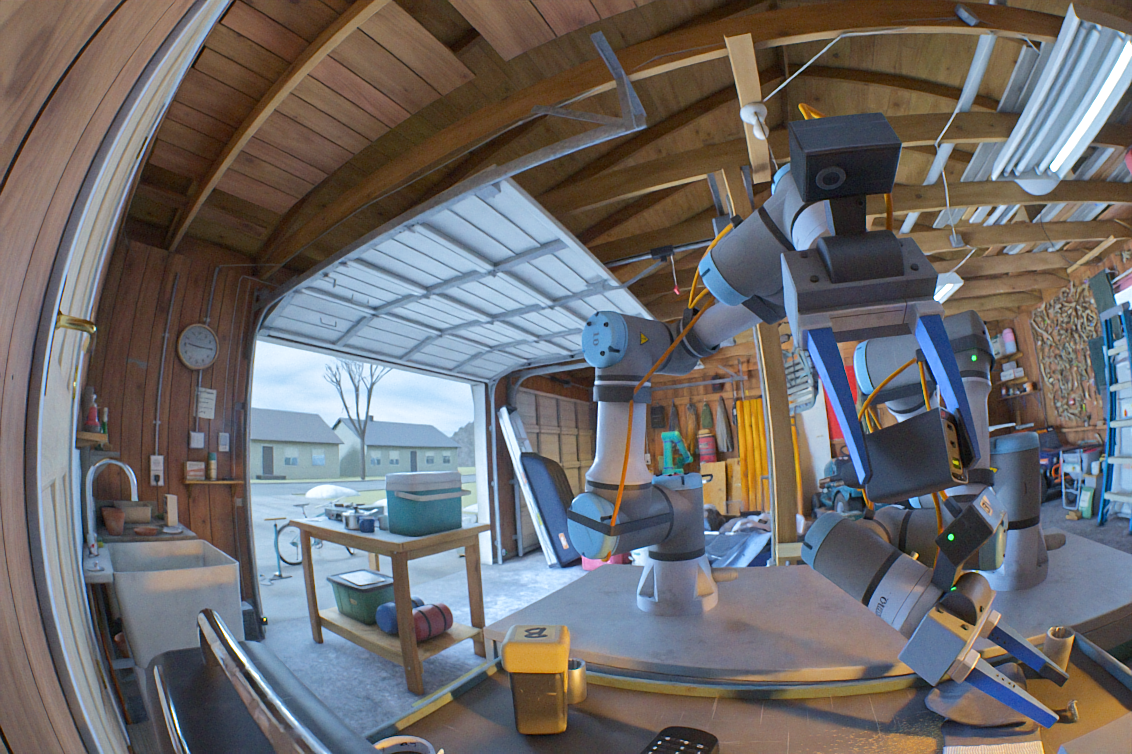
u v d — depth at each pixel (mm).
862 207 211
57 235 171
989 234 2067
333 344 2962
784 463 1523
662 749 234
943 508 293
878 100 2195
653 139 2769
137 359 1666
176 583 883
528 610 601
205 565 1319
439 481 2118
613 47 2039
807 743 218
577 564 4410
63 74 59
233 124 1295
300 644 2067
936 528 288
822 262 234
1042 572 259
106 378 1471
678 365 575
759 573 663
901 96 2019
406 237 1897
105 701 393
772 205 324
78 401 819
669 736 250
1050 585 239
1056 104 611
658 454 7062
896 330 227
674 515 549
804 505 5605
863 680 283
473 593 2259
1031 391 3314
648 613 554
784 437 1536
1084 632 137
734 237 362
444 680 1864
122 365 1572
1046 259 2152
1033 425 3185
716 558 3479
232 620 1032
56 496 340
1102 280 1621
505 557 4757
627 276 4933
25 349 144
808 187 209
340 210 2012
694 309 563
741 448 6049
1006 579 295
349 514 2060
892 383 397
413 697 1655
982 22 559
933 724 172
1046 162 947
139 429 1648
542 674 300
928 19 684
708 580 555
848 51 1889
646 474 526
